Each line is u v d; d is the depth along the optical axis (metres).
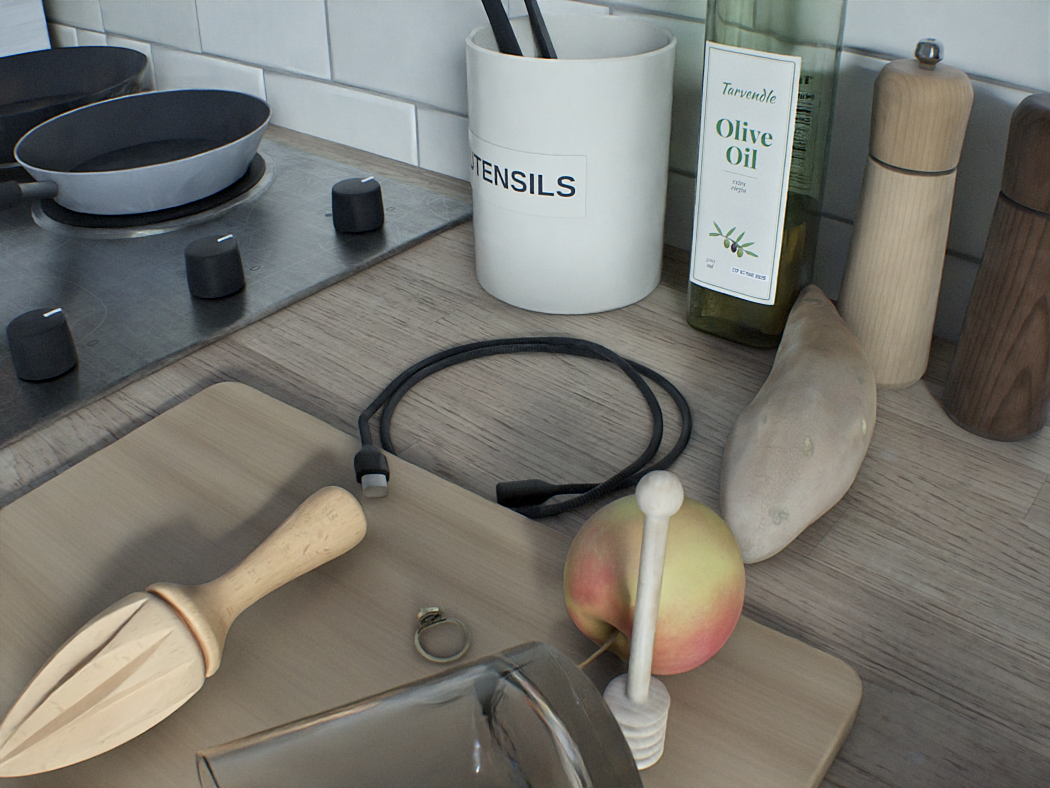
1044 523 0.428
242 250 0.661
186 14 0.931
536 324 0.583
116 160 0.785
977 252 0.534
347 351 0.560
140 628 0.305
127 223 0.687
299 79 0.861
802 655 0.346
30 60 0.952
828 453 0.407
